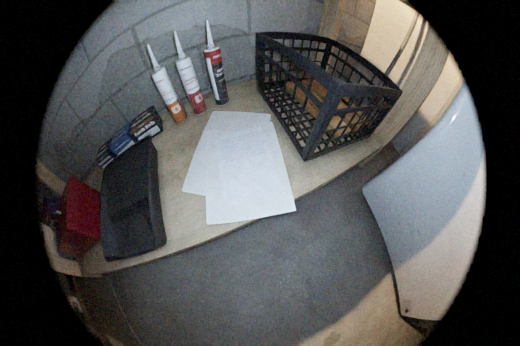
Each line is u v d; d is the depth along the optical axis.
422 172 0.209
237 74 0.511
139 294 0.340
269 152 0.390
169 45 0.265
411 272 0.245
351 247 0.456
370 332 0.254
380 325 0.258
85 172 0.350
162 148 0.402
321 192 0.546
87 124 0.231
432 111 0.272
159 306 0.337
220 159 0.381
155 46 0.236
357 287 0.384
